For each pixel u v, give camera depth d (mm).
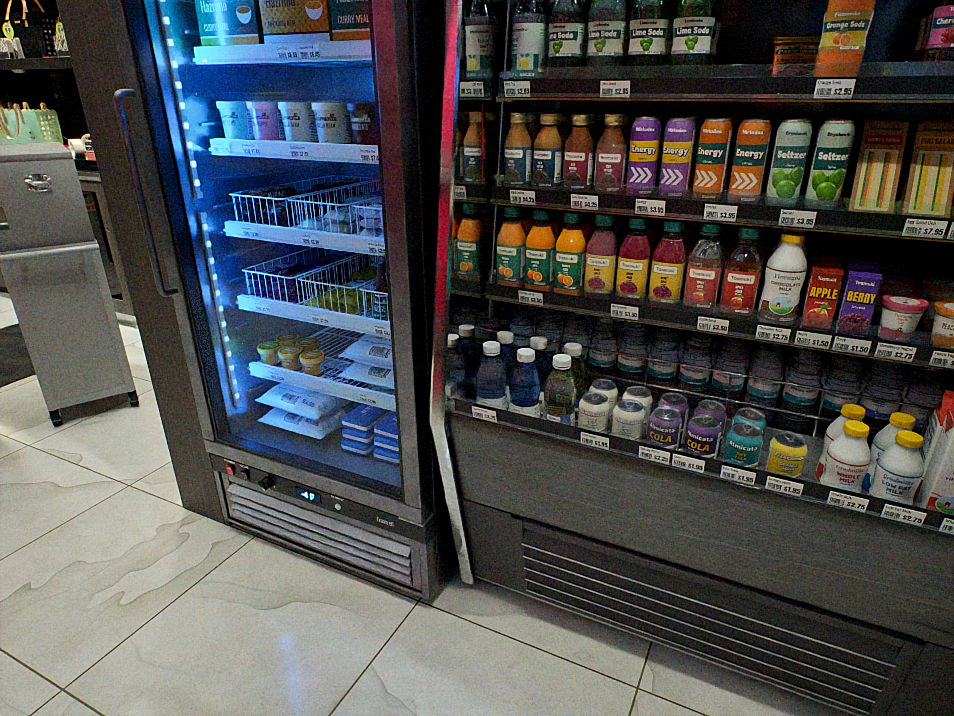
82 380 2597
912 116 1363
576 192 1279
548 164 1301
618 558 1405
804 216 1105
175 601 1714
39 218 2333
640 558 1355
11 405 2776
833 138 1059
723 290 1214
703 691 1456
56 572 1817
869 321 1113
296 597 1727
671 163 1190
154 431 2564
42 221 2341
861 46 1031
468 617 1661
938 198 1045
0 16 3383
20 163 2246
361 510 1642
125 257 1724
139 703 1430
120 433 2549
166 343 1787
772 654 1345
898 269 1299
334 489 1641
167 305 1719
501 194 1356
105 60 1475
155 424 2617
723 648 1382
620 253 1277
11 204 2270
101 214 3374
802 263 1140
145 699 1439
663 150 1201
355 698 1441
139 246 1678
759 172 1137
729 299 1207
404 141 1175
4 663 1530
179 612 1678
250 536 1962
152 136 1464
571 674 1499
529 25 1243
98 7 1422
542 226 1352
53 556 1879
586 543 1408
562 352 1515
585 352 1501
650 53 1165
